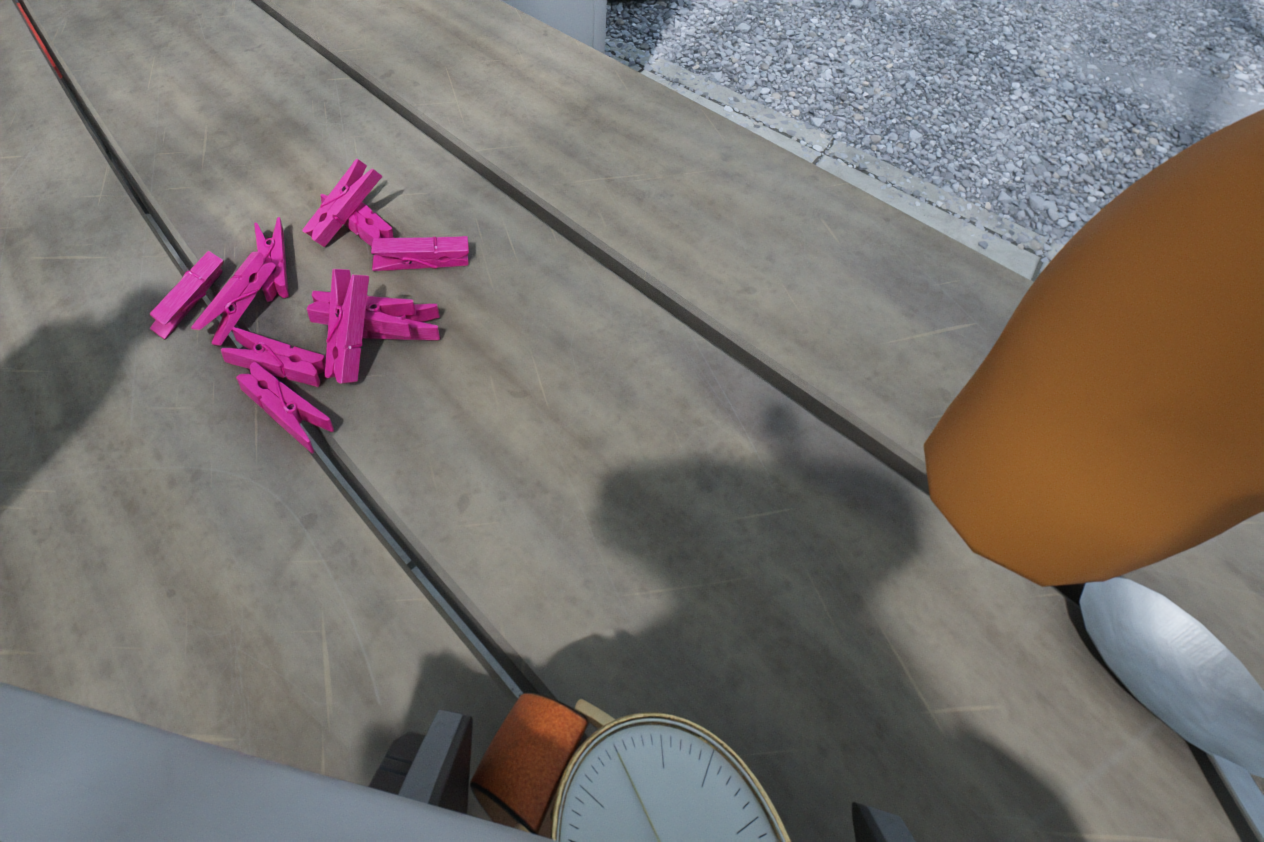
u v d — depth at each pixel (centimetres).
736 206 29.4
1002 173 122.8
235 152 35.1
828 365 22.8
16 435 22.8
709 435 21.4
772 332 24.2
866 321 23.9
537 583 18.3
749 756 14.4
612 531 19.3
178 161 34.8
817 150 134.2
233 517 20.4
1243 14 153.6
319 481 21.3
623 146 33.2
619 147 33.1
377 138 35.2
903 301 24.3
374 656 16.9
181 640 17.3
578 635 17.0
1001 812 13.6
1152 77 137.6
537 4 122.9
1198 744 13.8
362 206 30.4
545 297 26.8
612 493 20.3
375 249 28.1
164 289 28.2
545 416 22.7
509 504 20.3
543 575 18.4
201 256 29.7
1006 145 127.7
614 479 20.6
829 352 23.2
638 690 15.7
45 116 38.3
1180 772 14.0
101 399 24.0
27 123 37.9
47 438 22.7
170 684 16.4
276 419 23.0
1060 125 130.7
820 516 18.7
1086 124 128.8
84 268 29.3
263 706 16.0
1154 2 161.2
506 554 19.1
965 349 22.3
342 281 25.0
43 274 29.0
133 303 27.7
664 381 23.3
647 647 16.5
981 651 15.5
